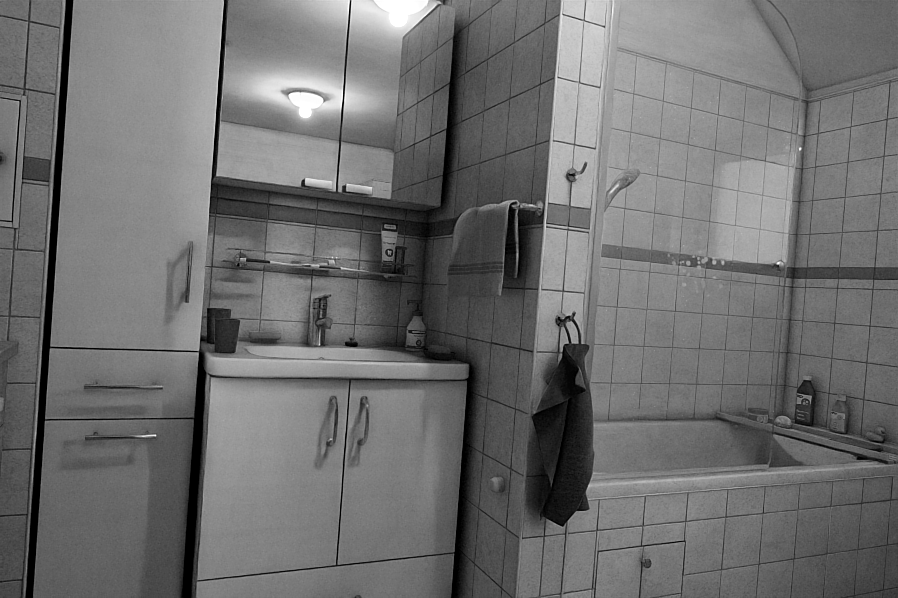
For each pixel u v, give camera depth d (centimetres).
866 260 273.4
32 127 149.1
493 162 185.0
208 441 156.8
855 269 277.4
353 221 215.5
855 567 214.4
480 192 191.2
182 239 163.1
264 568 163.6
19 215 148.8
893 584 223.3
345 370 168.1
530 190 165.8
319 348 199.8
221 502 158.6
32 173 149.4
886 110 269.8
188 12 161.5
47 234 151.0
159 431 162.8
